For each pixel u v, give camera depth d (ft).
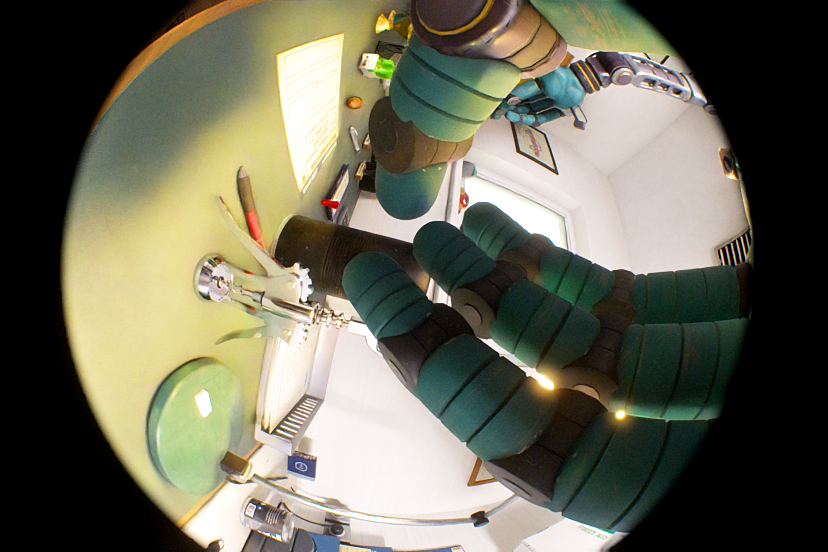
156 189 0.182
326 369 1.818
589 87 0.729
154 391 0.173
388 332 0.222
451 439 1.913
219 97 0.235
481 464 1.798
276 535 0.253
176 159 0.207
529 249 0.306
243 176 0.434
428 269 0.324
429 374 0.180
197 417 0.263
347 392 1.895
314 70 0.521
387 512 1.445
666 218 2.357
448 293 0.311
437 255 0.298
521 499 1.574
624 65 0.356
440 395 0.166
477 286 0.258
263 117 0.429
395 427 1.868
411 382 0.195
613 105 2.392
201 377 0.329
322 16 0.327
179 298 0.305
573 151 4.234
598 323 0.172
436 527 1.196
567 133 3.924
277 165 0.622
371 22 0.636
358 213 2.446
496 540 0.790
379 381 1.989
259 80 0.322
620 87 1.816
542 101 1.182
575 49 1.703
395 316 0.225
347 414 1.824
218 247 0.440
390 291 0.238
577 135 3.818
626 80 0.455
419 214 0.332
